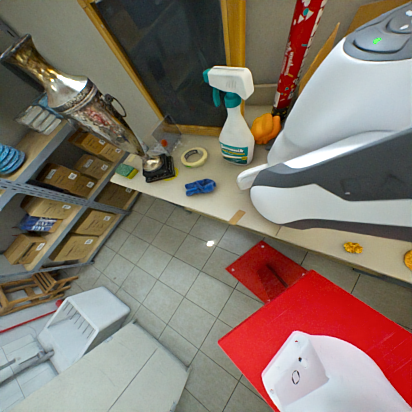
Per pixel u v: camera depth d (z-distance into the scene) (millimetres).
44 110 844
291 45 284
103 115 287
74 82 241
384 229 62
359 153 56
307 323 296
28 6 495
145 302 1283
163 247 1414
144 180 569
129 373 832
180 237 1395
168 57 351
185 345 1080
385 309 841
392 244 290
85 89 246
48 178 992
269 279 764
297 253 1064
